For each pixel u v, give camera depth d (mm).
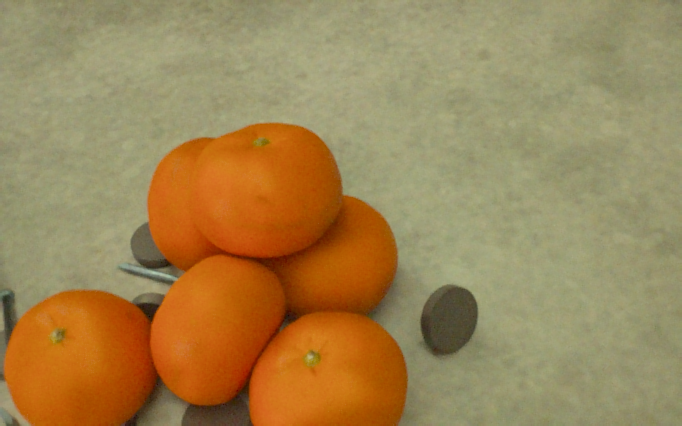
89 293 327
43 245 398
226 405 331
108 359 310
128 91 466
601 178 402
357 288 333
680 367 335
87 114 456
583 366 338
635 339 345
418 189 405
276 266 336
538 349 345
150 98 461
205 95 459
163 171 351
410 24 488
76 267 388
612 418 323
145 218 404
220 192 307
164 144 437
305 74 465
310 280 330
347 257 332
